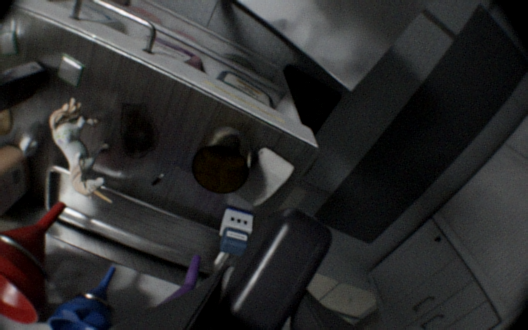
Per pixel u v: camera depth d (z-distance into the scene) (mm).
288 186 457
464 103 1283
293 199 1650
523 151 1200
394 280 1690
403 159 1474
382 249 1878
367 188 1588
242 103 416
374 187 1584
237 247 421
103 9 702
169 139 414
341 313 2344
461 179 1539
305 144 413
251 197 448
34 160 441
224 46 1152
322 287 2129
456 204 1497
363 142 1430
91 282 438
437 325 1278
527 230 1052
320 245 104
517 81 1191
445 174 1524
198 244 535
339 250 1890
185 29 1115
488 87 1227
